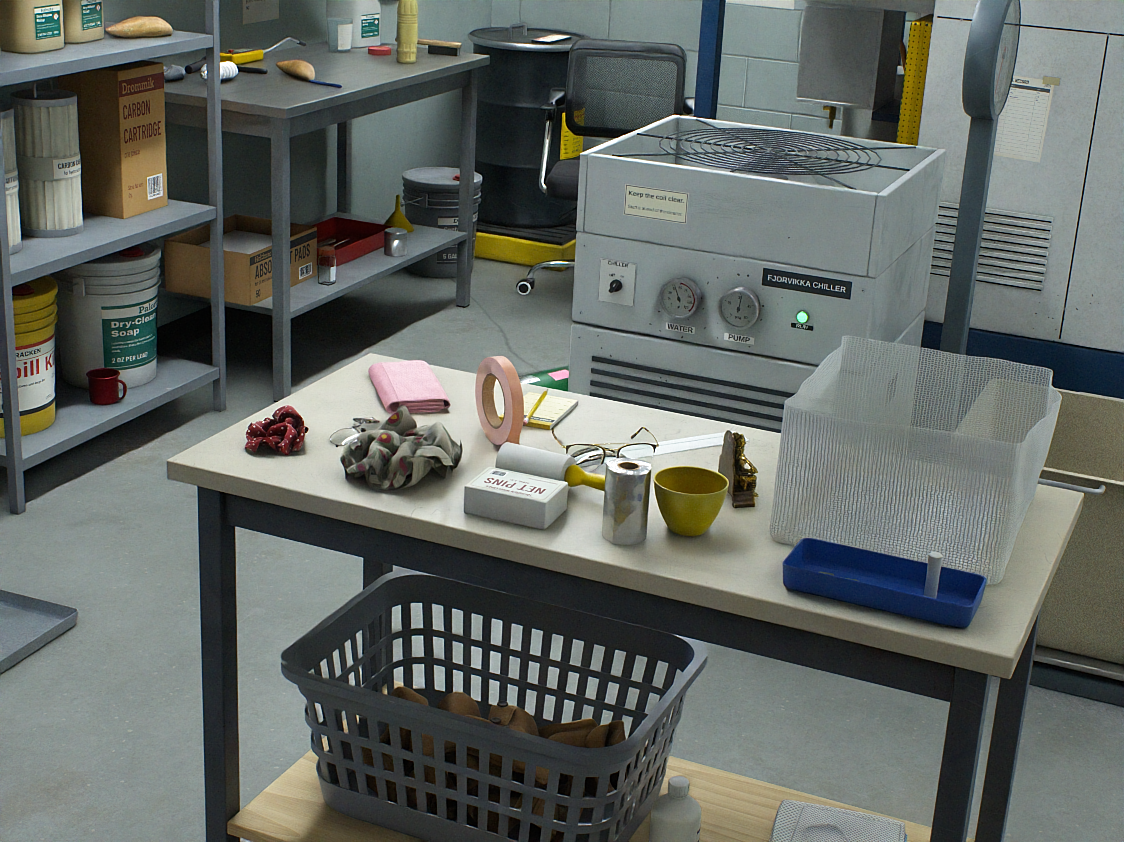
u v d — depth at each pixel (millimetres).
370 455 2374
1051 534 2359
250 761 3301
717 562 2216
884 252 3683
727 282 3796
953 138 4306
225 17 5531
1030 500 2441
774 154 3941
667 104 6270
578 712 2853
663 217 3810
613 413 2724
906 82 4372
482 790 2531
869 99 5118
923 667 2106
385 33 6490
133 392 4790
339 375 2828
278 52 5761
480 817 2556
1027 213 4287
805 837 2603
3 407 4226
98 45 4421
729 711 3575
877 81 5110
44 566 4049
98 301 4690
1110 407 4042
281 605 3923
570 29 7152
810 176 4203
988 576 2219
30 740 3331
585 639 2825
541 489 2311
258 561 4134
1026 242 4304
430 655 2945
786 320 3766
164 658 3663
